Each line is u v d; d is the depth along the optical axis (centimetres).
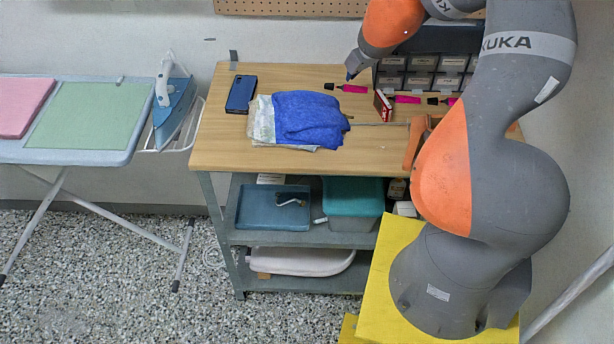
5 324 184.6
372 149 120.4
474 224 66.7
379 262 103.9
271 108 124.4
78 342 179.5
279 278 182.1
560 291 104.4
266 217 156.6
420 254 86.1
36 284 195.8
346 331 179.8
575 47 65.9
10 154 126.1
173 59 136.2
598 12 93.2
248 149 120.8
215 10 129.8
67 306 189.2
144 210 216.9
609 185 87.8
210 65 148.0
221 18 134.2
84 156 125.4
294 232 152.9
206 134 124.7
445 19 89.2
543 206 63.6
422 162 70.5
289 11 129.0
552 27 63.6
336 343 178.0
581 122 97.9
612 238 86.5
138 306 188.8
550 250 109.4
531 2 63.8
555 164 67.2
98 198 211.8
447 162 67.1
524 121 125.4
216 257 203.2
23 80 143.8
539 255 114.7
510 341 92.1
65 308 188.6
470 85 70.2
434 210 69.0
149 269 199.7
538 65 64.0
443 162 67.5
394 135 123.6
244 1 127.2
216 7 129.1
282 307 187.8
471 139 66.0
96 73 152.9
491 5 68.8
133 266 200.8
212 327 182.7
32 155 125.8
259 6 128.2
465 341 92.2
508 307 88.4
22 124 131.0
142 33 139.6
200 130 125.7
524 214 63.9
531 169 64.2
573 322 98.9
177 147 180.7
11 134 128.5
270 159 118.4
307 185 161.5
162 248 206.5
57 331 182.5
